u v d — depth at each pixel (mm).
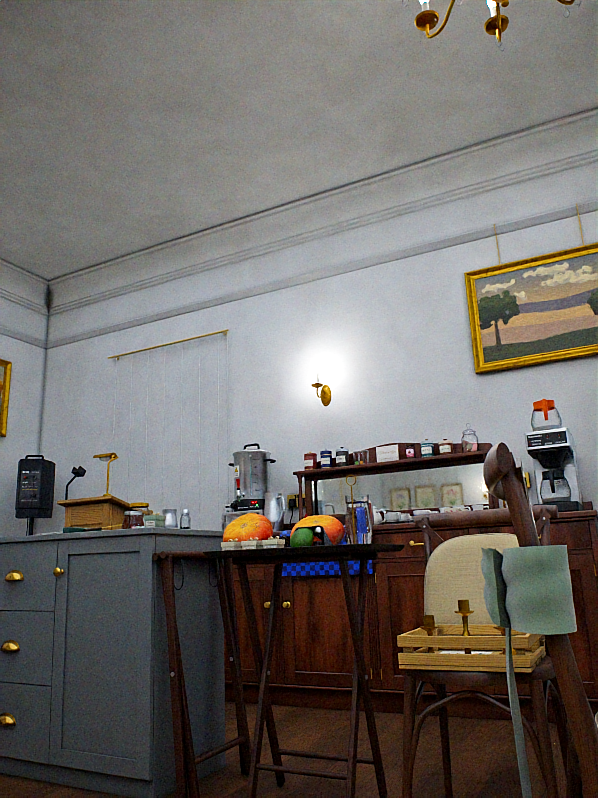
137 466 4839
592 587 2789
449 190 4072
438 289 4009
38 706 2274
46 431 5383
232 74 3250
